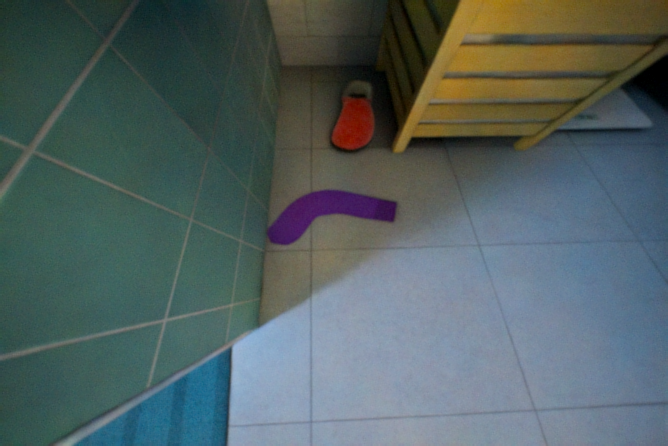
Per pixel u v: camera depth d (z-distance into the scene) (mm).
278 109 516
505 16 230
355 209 397
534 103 351
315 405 282
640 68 290
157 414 273
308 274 354
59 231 92
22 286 81
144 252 133
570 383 297
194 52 194
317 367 300
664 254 379
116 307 115
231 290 243
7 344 76
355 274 355
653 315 336
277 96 512
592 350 315
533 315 333
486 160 461
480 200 419
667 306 342
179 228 165
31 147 85
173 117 164
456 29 238
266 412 279
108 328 110
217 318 212
